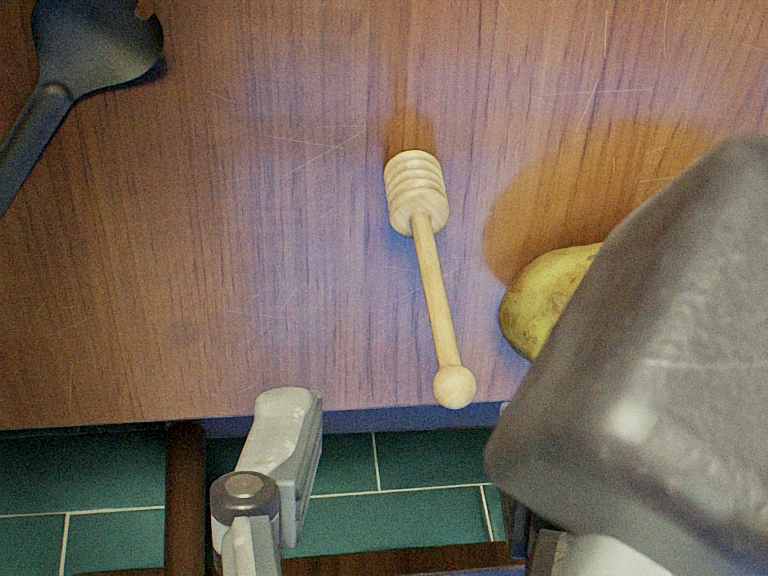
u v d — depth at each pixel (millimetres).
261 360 401
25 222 329
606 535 70
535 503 71
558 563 170
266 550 162
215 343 389
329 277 380
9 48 284
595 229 393
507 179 367
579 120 356
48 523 912
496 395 448
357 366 416
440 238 379
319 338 400
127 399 398
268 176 342
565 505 67
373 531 974
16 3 275
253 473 179
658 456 55
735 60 352
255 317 385
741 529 57
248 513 171
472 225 378
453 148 352
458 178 362
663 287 58
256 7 297
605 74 345
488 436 1082
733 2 335
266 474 181
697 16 336
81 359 378
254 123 326
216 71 309
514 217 380
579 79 344
